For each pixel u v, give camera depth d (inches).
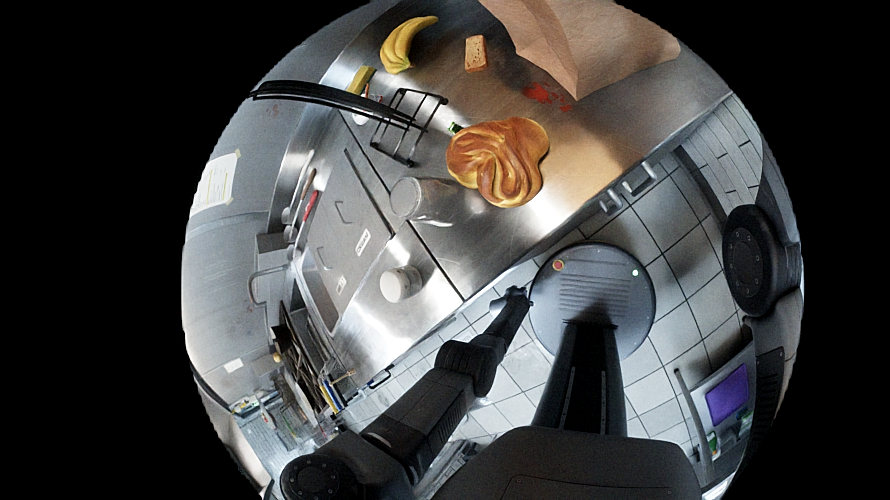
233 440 28.09
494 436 65.25
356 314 21.61
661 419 43.11
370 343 21.73
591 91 8.65
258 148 12.95
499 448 7.66
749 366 22.73
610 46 4.72
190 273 9.11
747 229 3.87
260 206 20.23
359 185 16.97
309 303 27.60
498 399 62.05
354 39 9.53
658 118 7.74
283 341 35.12
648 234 37.56
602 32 3.79
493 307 32.37
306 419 65.62
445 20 9.68
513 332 25.15
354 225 18.24
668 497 3.45
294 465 4.37
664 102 7.13
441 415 10.84
